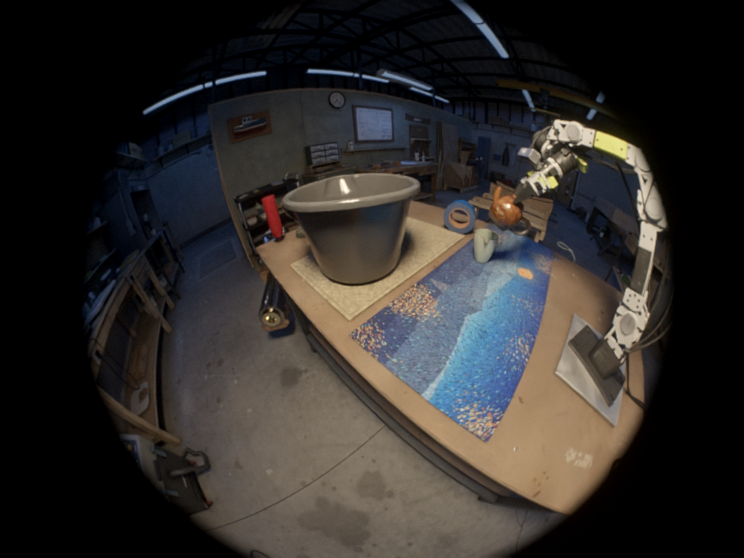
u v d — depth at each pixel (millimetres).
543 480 133
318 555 290
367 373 343
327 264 480
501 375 304
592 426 159
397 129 3095
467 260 597
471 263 582
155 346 967
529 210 1795
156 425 492
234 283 1975
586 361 256
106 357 446
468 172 4370
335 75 3724
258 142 1775
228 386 1036
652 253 92
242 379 1092
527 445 194
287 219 2634
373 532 432
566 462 136
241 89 2444
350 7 850
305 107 1883
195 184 3005
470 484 479
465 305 450
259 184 2090
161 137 1684
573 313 386
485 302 449
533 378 286
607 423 141
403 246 677
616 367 176
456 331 395
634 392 139
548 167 290
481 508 454
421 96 6053
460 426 251
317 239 424
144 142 1357
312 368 1186
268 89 2872
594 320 349
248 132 1579
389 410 785
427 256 621
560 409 220
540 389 265
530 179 304
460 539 334
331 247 426
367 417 939
